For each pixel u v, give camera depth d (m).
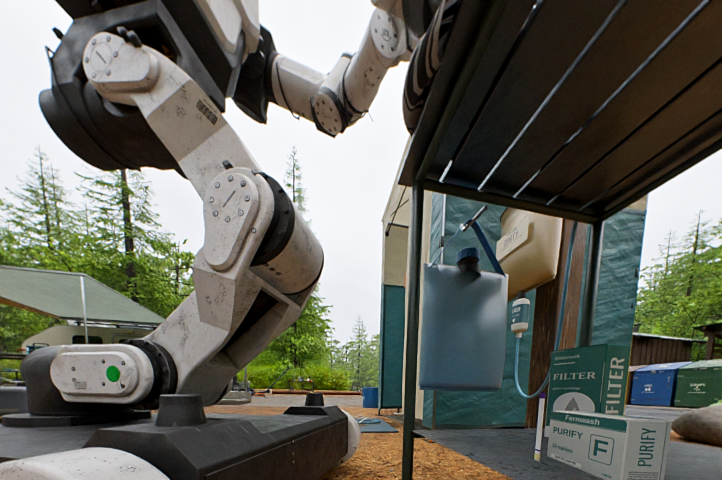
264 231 0.328
